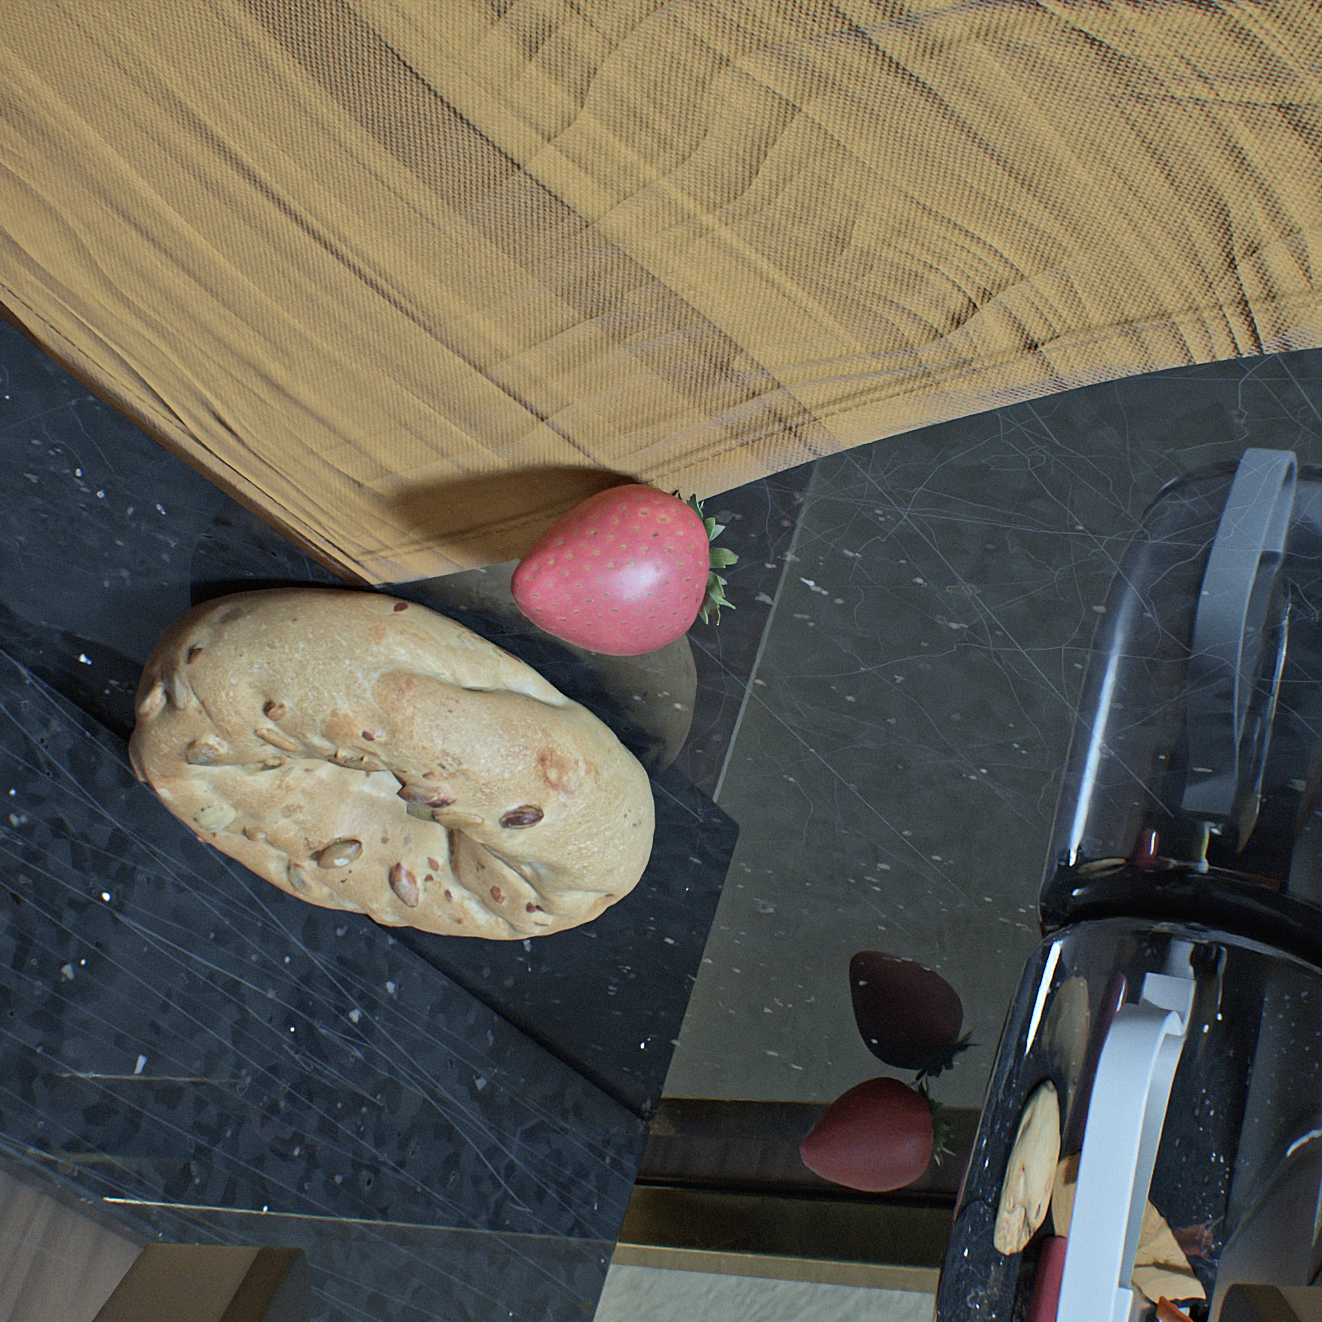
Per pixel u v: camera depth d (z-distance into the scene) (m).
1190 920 0.413
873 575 0.353
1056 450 0.315
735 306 0.306
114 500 0.399
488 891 0.427
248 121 0.302
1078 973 0.415
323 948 0.518
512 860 0.413
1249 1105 0.395
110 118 0.310
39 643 0.456
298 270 0.327
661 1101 0.581
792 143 0.277
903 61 0.261
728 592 0.369
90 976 0.471
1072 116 0.261
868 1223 0.582
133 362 0.359
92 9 0.292
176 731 0.406
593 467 0.348
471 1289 0.544
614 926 0.495
